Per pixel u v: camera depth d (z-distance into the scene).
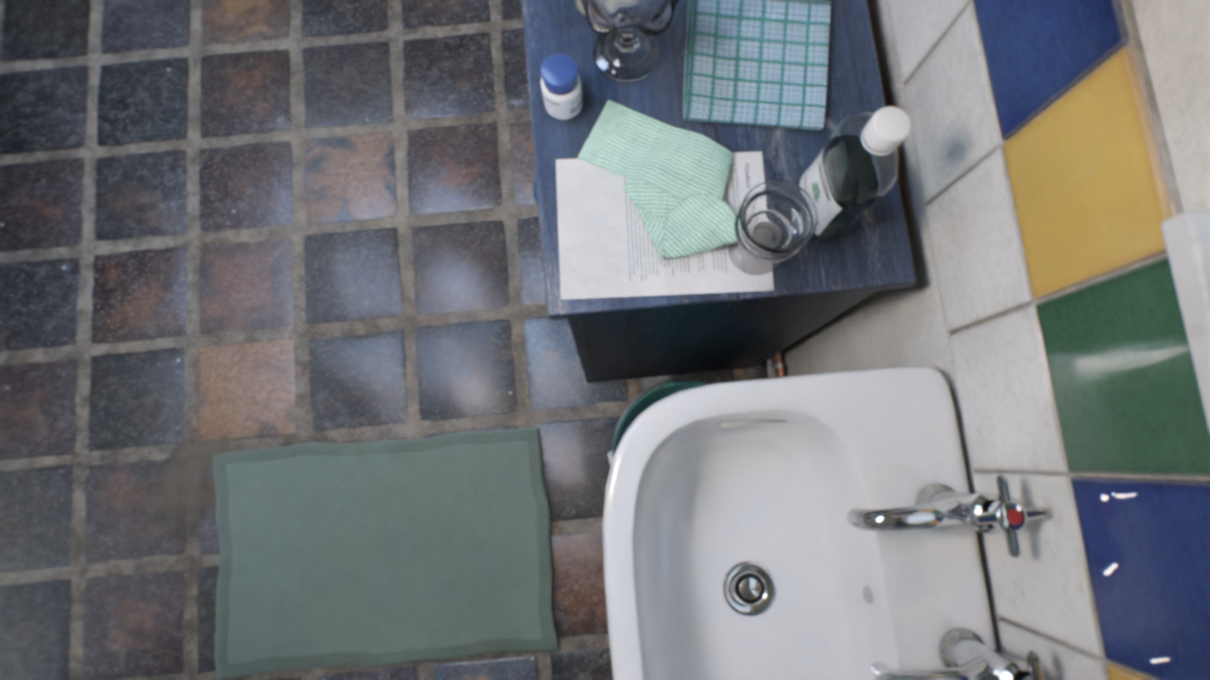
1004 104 0.593
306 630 1.470
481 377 1.570
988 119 0.618
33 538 1.509
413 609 1.478
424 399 1.561
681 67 0.784
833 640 0.802
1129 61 0.455
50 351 1.580
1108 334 0.497
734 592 0.822
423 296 1.601
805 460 0.822
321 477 1.524
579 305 0.737
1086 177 0.504
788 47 0.779
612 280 0.741
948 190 0.697
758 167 0.763
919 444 0.713
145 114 1.675
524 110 1.681
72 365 1.572
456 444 1.534
